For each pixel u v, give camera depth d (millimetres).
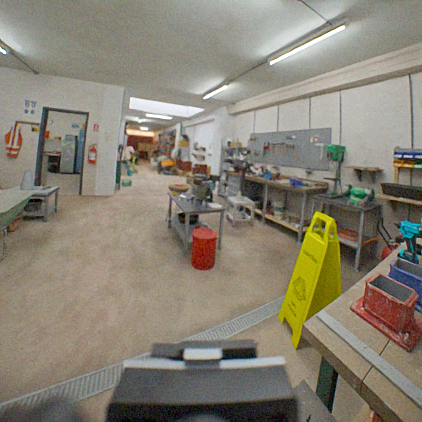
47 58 2908
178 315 1260
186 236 2155
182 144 9679
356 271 1884
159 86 4389
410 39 1728
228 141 5499
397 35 1711
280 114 4202
